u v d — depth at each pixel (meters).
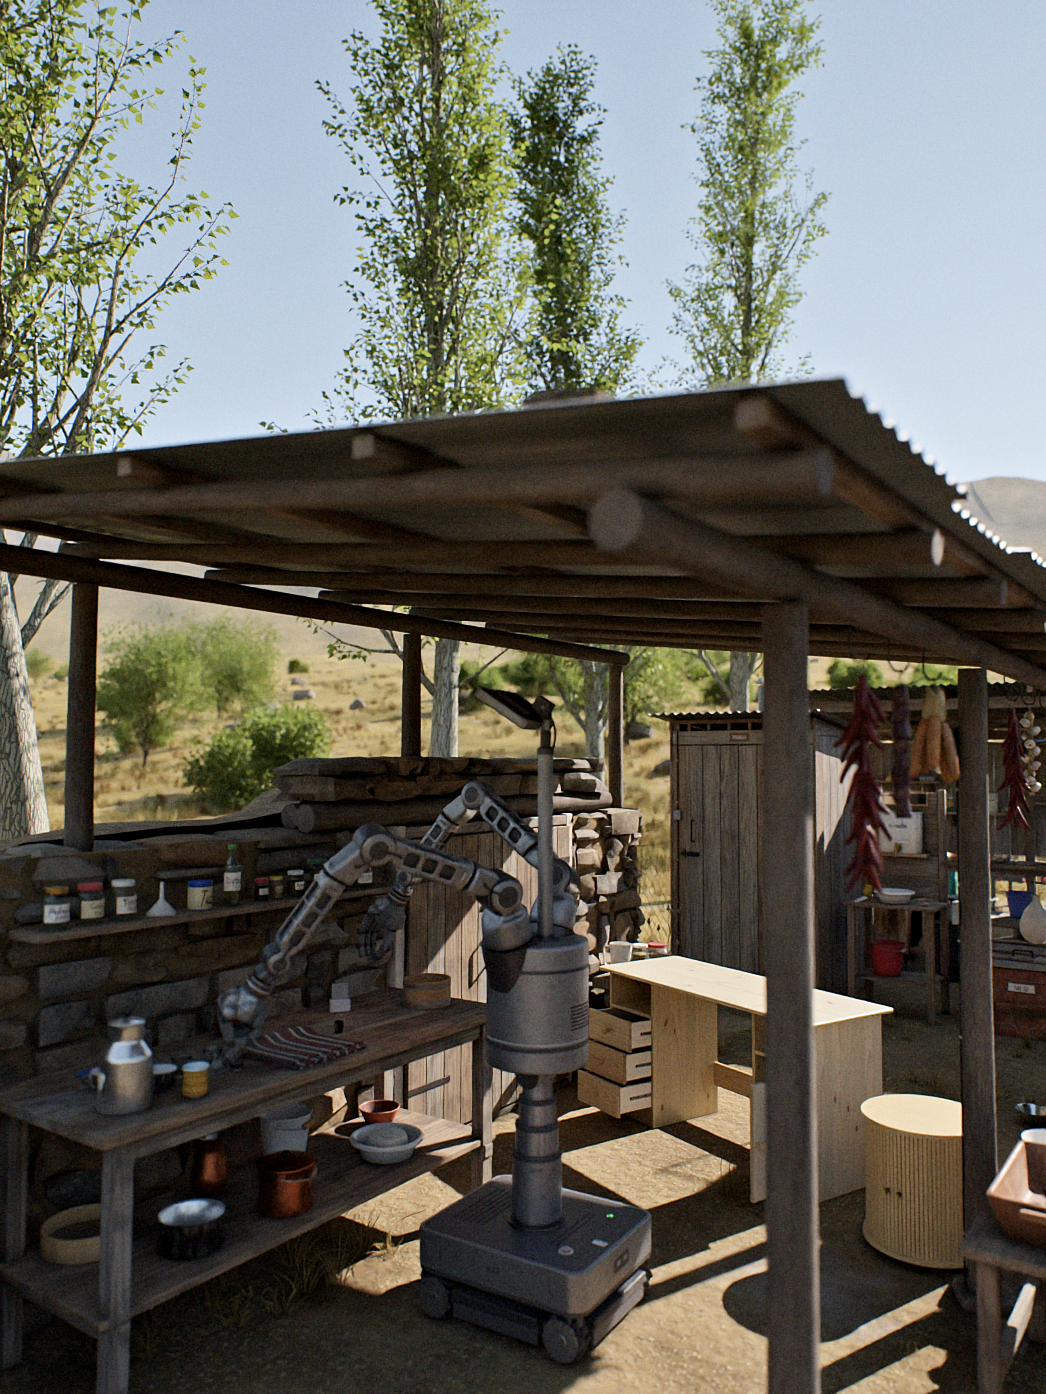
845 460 1.701
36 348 6.008
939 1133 3.694
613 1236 3.334
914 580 2.676
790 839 2.098
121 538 3.972
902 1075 5.988
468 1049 5.071
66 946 3.455
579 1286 3.089
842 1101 4.363
